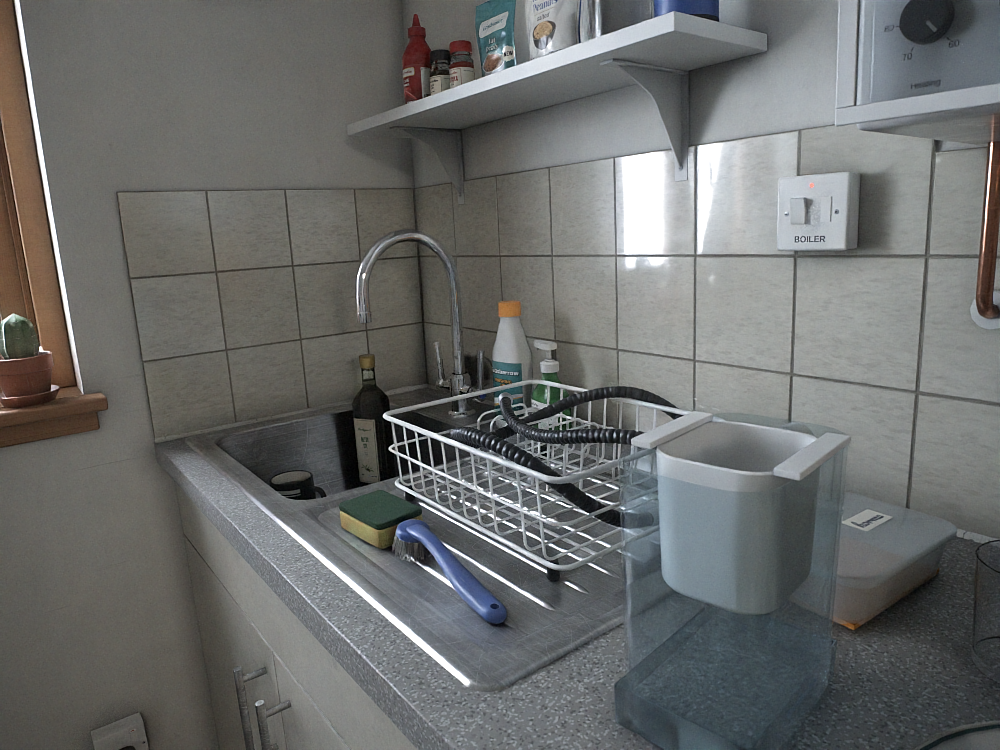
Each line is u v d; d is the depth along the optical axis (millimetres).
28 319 1208
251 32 1260
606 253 1083
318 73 1348
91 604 1222
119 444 1217
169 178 1210
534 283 1234
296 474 1283
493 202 1291
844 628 580
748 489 409
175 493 1288
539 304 1233
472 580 662
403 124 1241
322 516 887
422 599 670
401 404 1431
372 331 1491
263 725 863
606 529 807
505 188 1255
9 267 1188
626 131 1017
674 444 481
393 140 1467
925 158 702
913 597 620
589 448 993
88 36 1105
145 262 1199
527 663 551
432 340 1548
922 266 721
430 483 987
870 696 495
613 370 1113
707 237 930
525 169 1211
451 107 1098
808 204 779
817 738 458
